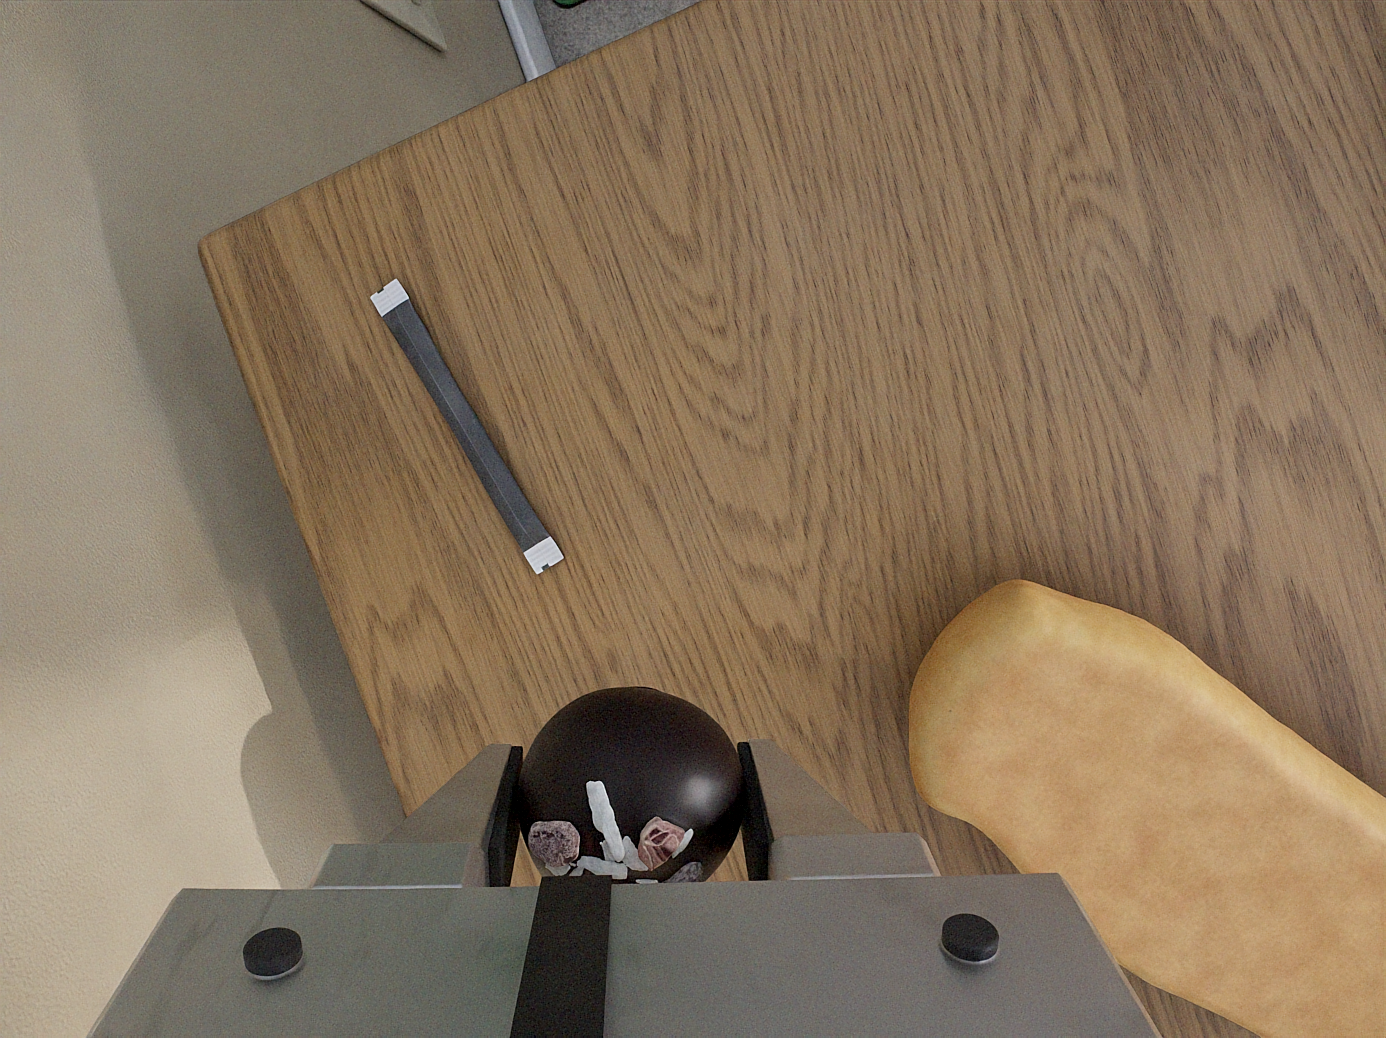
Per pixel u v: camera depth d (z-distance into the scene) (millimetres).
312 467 368
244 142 499
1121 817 265
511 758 170
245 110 508
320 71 599
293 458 369
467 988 104
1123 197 300
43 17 386
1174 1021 326
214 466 405
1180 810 262
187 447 394
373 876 129
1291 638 305
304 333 362
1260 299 296
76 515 332
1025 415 314
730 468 335
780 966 107
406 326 347
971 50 304
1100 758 264
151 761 329
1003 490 318
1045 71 301
